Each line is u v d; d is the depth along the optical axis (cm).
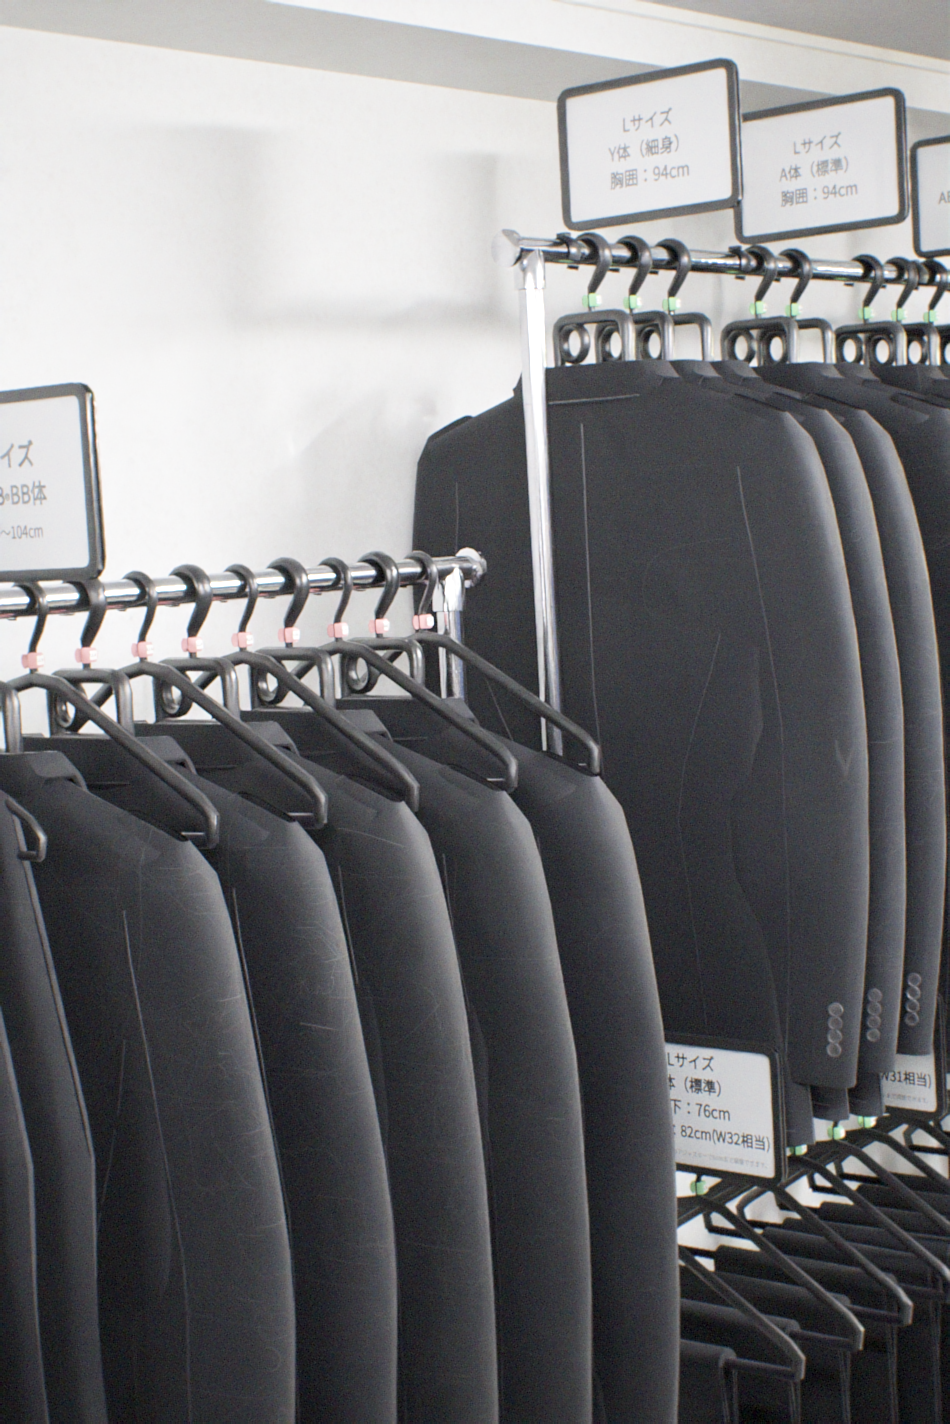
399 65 271.5
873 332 300.5
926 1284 289.4
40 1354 179.6
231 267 262.1
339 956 193.1
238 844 196.1
